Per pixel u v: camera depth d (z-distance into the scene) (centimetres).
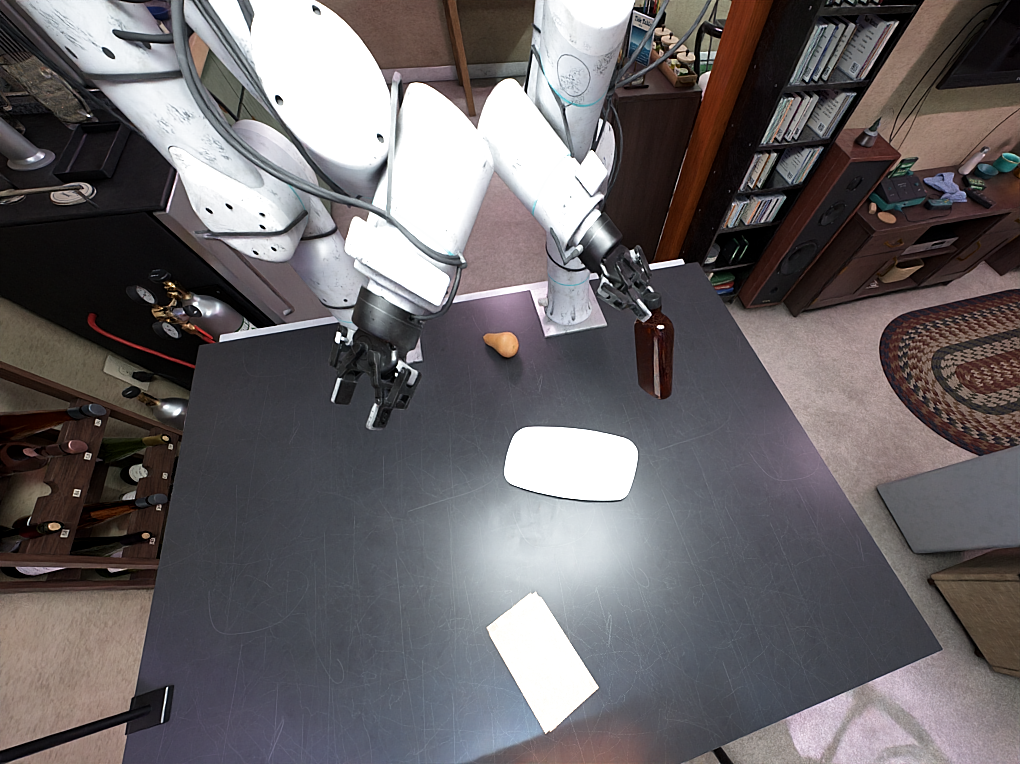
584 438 77.9
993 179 173.9
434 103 28.3
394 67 288.1
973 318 210.7
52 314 99.2
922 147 169.3
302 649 59.0
